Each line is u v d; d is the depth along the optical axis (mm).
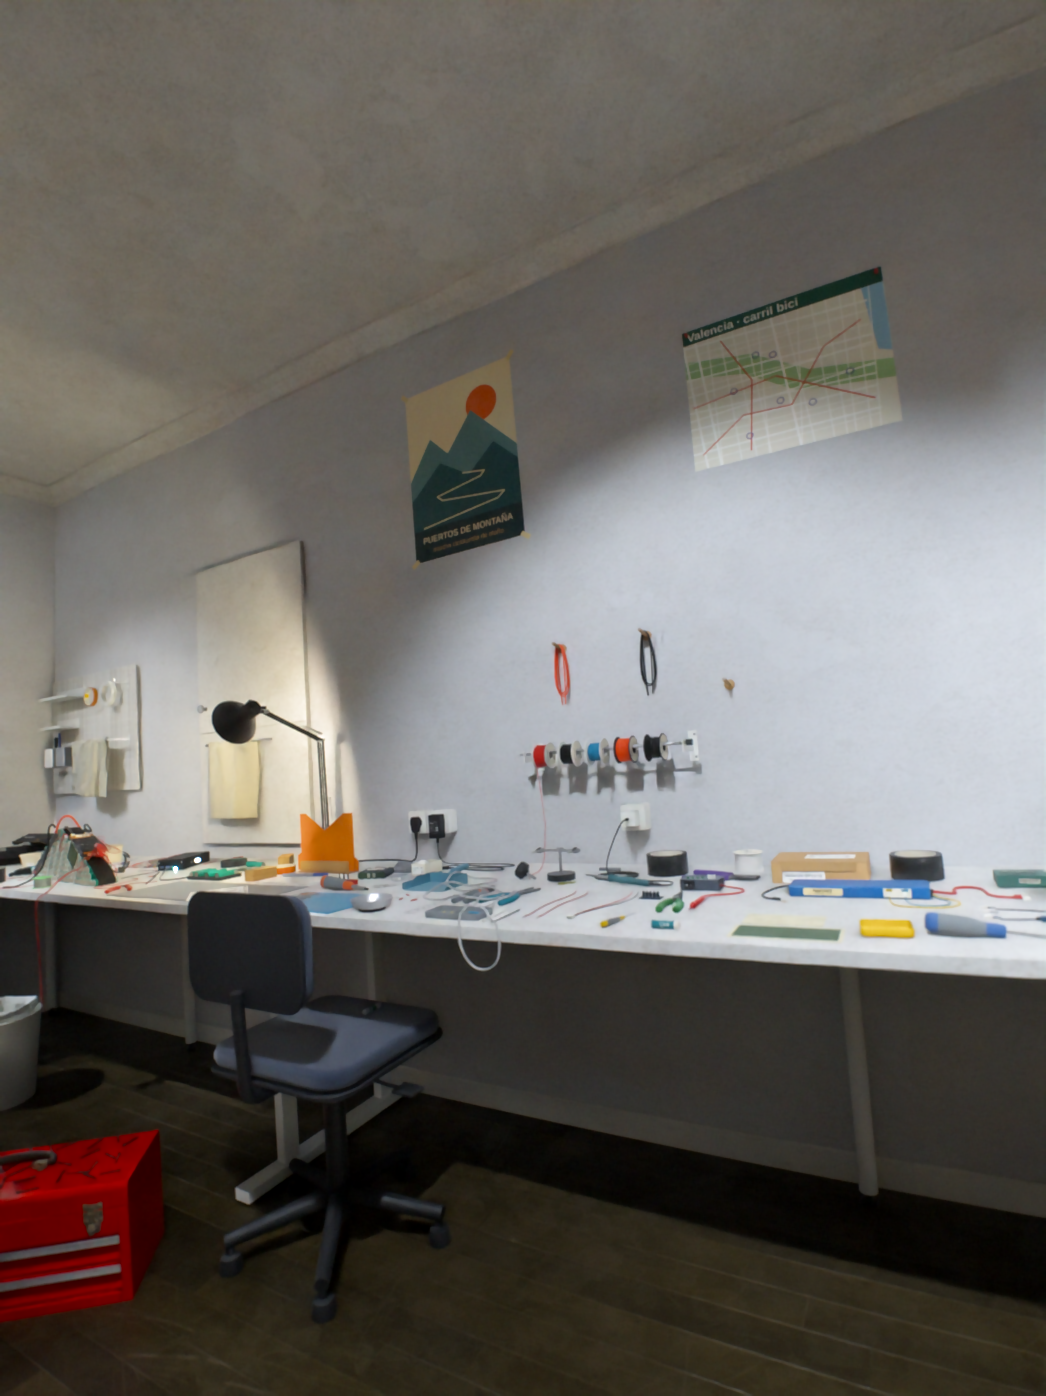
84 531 3322
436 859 1979
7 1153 1478
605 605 1935
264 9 1323
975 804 1478
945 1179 1459
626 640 1899
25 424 2801
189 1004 2624
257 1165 1798
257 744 2566
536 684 2032
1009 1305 1160
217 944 1405
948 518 1528
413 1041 1497
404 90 1522
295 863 2365
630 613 1897
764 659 1714
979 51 1481
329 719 2439
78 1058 2590
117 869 2512
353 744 2377
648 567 1877
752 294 1769
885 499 1594
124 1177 1367
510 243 2027
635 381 1921
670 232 1889
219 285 2103
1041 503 1442
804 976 1632
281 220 1870
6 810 3141
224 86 1475
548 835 1989
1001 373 1487
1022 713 1443
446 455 2236
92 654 3230
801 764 1660
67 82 1427
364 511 2404
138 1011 2916
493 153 1709
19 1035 2229
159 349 2393
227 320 2272
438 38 1411
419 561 2270
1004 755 1456
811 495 1676
